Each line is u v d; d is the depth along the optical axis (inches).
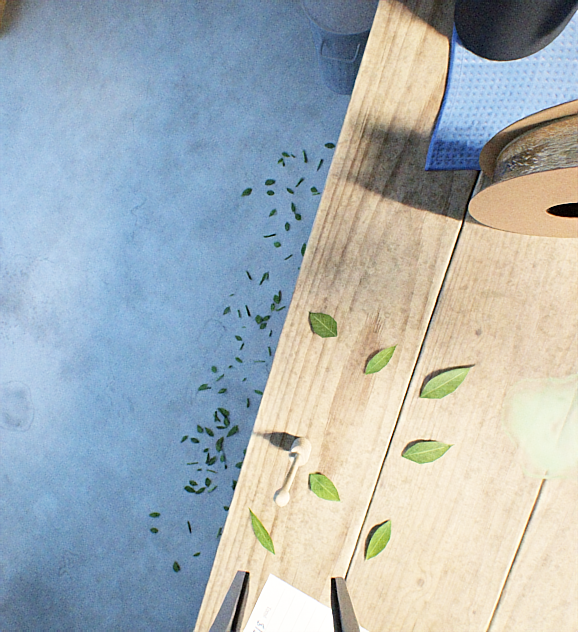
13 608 60.75
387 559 13.44
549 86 11.92
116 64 54.14
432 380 12.79
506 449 12.53
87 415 56.83
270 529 14.32
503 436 12.54
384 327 13.23
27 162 57.75
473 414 12.71
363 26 35.54
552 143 8.19
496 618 12.75
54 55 56.22
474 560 12.84
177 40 52.10
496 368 12.52
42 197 57.37
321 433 13.80
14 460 59.87
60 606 58.85
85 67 55.19
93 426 56.67
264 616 14.43
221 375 52.18
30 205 57.86
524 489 12.45
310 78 48.47
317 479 13.80
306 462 13.95
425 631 13.24
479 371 12.63
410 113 12.85
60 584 58.73
